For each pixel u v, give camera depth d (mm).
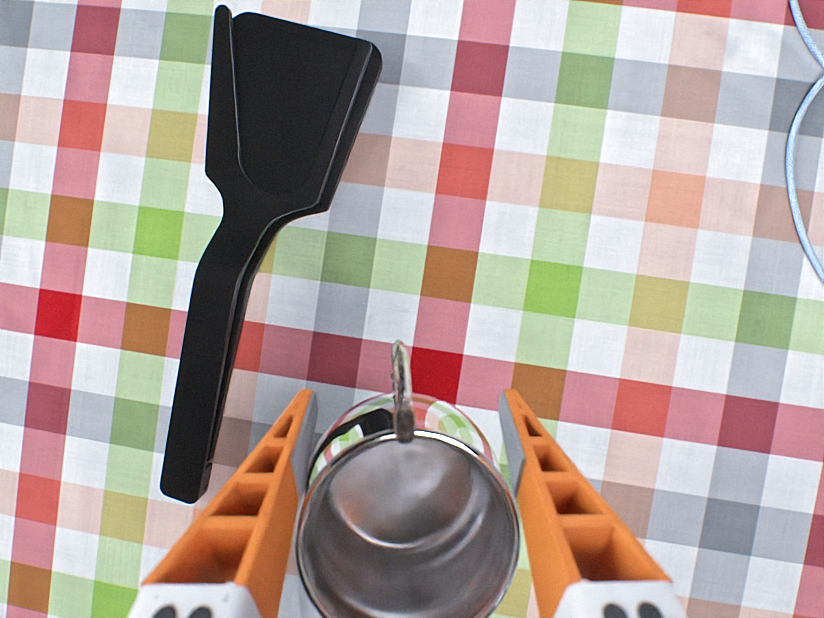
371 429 141
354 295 256
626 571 94
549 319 249
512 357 251
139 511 269
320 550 158
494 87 248
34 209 269
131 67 263
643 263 244
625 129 244
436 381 254
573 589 84
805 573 241
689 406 244
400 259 254
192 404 242
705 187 241
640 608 80
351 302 256
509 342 251
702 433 244
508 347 251
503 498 129
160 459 267
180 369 238
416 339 254
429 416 147
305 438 128
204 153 261
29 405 272
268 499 102
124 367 267
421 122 252
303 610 262
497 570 131
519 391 251
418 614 137
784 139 238
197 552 95
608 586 84
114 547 270
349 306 257
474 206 250
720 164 240
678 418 245
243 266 227
